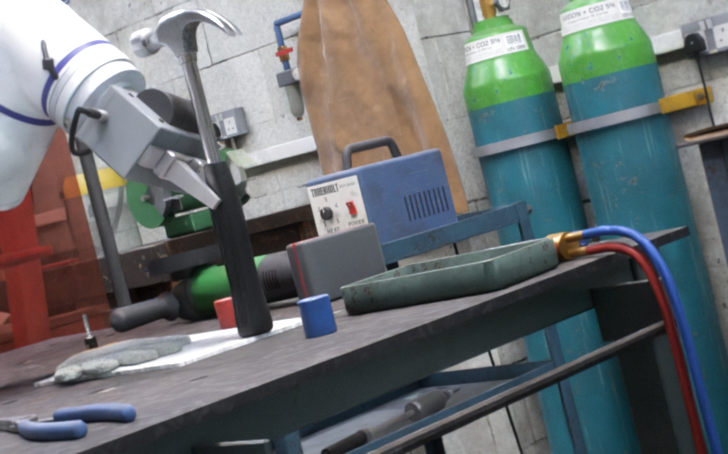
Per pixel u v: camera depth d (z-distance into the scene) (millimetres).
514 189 3695
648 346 1511
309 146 4516
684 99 3534
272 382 1101
